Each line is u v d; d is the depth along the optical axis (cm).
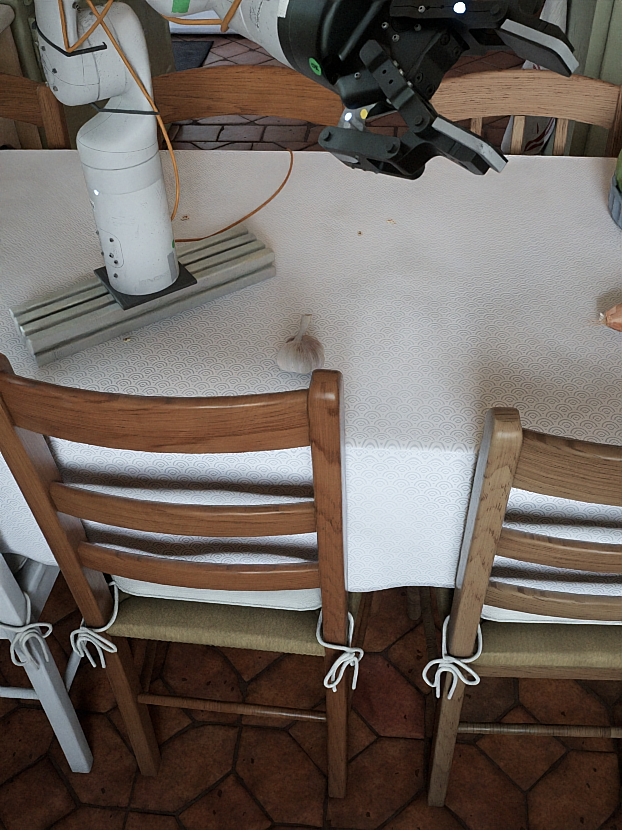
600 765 139.4
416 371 97.9
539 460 75.4
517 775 138.8
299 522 88.3
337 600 98.9
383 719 147.1
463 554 93.3
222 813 135.9
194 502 98.5
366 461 90.2
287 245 119.0
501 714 147.2
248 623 110.9
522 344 100.9
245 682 153.5
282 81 141.5
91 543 100.3
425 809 135.3
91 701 151.3
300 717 124.3
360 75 43.7
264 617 111.4
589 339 101.3
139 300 102.3
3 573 106.5
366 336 103.1
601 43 226.9
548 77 136.1
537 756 141.1
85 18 82.2
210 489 96.7
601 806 134.4
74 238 122.6
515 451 75.0
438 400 94.1
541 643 106.4
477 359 99.1
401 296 109.0
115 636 115.4
